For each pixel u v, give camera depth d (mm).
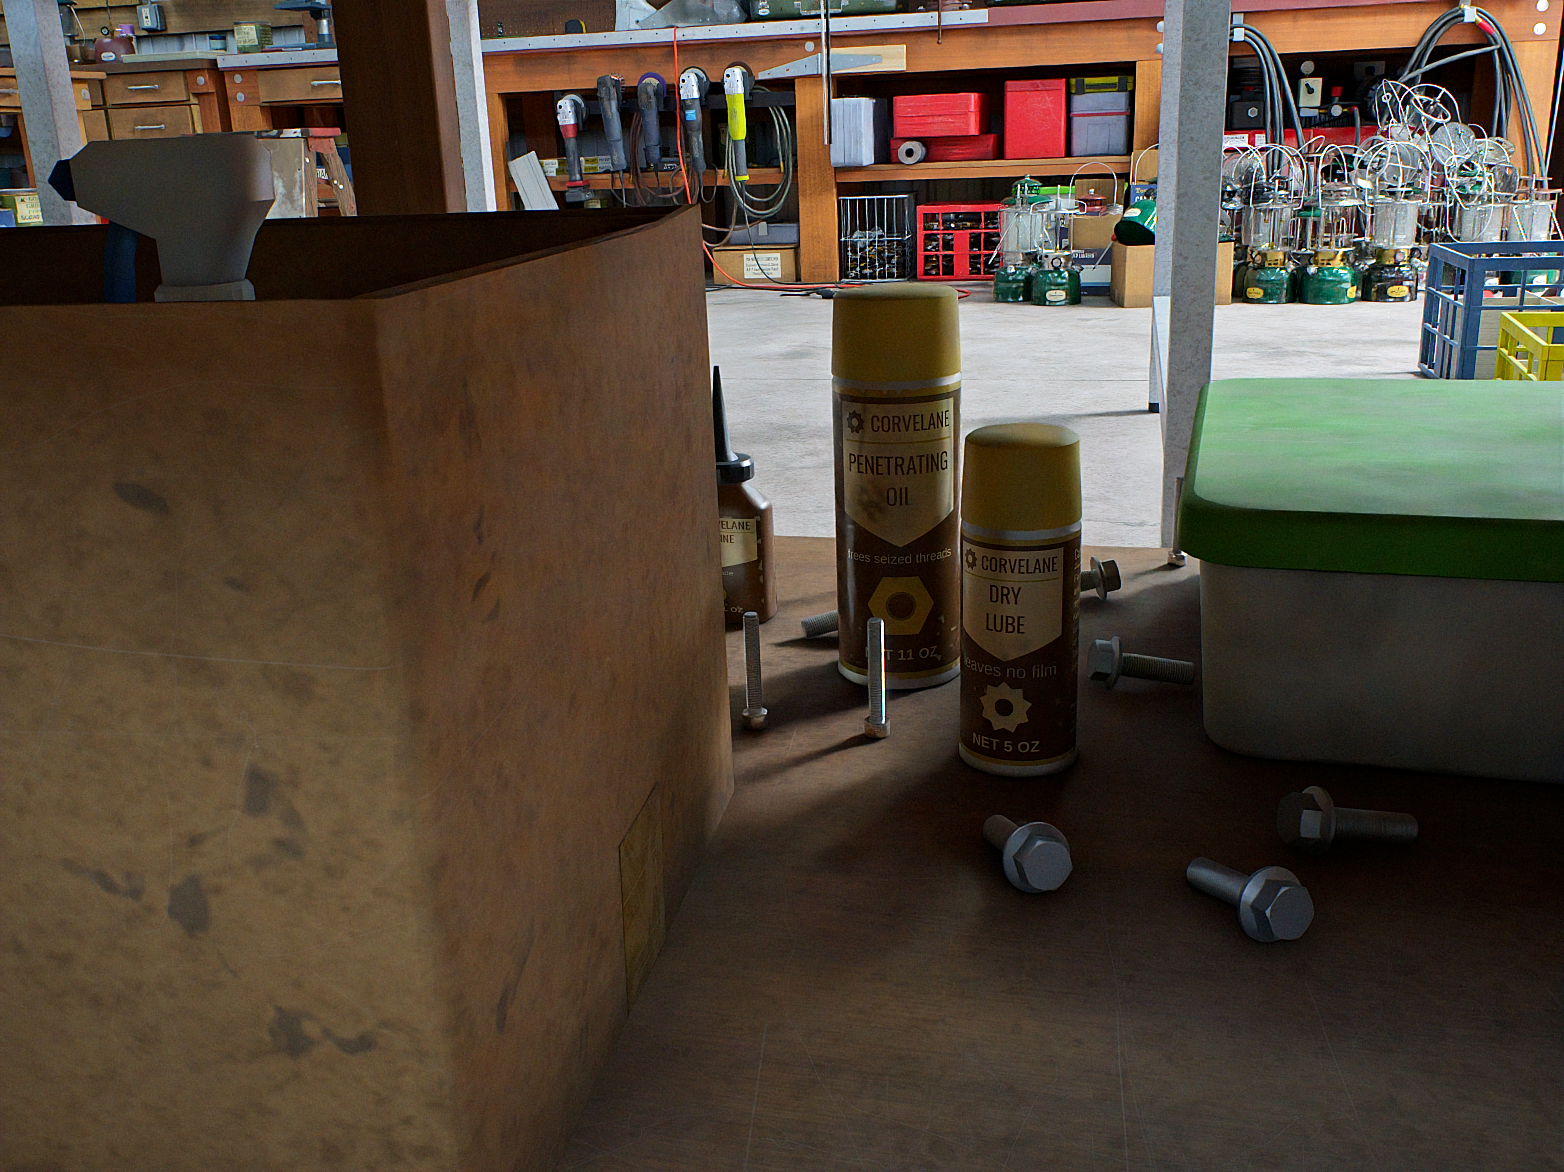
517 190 5663
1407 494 605
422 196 1221
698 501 549
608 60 5373
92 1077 350
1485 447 683
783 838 584
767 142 6001
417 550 306
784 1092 430
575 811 408
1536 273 4282
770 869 560
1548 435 702
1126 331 3848
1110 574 848
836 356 704
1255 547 591
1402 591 588
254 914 326
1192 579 891
